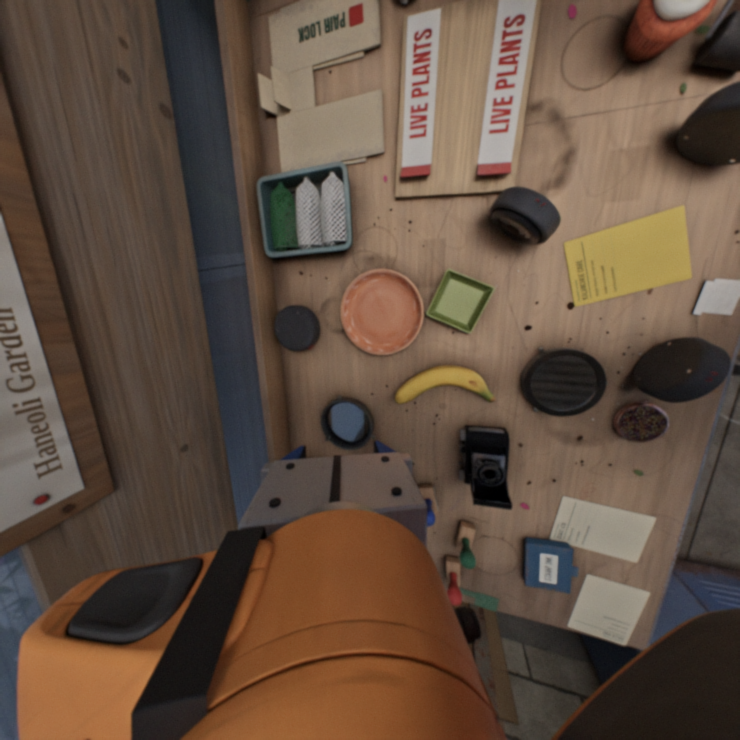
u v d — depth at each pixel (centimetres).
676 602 107.5
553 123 36.1
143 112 32.7
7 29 22.4
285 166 46.5
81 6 26.8
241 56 41.7
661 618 102.2
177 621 6.6
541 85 35.5
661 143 33.7
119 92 30.2
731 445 112.2
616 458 43.2
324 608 6.0
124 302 31.5
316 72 42.3
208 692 5.1
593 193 36.6
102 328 29.5
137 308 32.9
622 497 44.3
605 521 45.8
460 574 56.1
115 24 29.6
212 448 44.9
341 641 5.3
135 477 33.4
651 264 36.5
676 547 44.1
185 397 39.6
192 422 41.0
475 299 43.0
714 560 123.6
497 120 36.6
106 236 29.5
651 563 45.4
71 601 7.4
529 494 48.4
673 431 40.3
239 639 5.9
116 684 5.9
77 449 27.1
